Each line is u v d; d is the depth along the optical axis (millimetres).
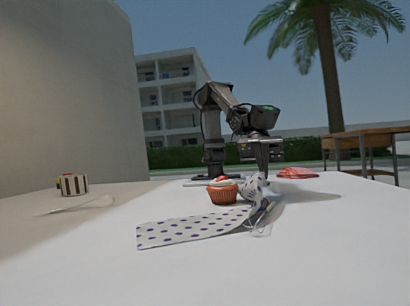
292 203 506
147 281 239
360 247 281
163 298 209
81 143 1712
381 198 496
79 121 1715
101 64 2067
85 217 512
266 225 379
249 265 256
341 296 196
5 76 1202
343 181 727
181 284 229
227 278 234
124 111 2386
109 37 2245
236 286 220
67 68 1648
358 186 636
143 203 613
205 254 291
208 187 547
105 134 2019
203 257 283
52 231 429
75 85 1712
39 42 1434
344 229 340
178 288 223
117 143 2194
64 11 1675
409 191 540
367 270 231
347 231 332
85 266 281
